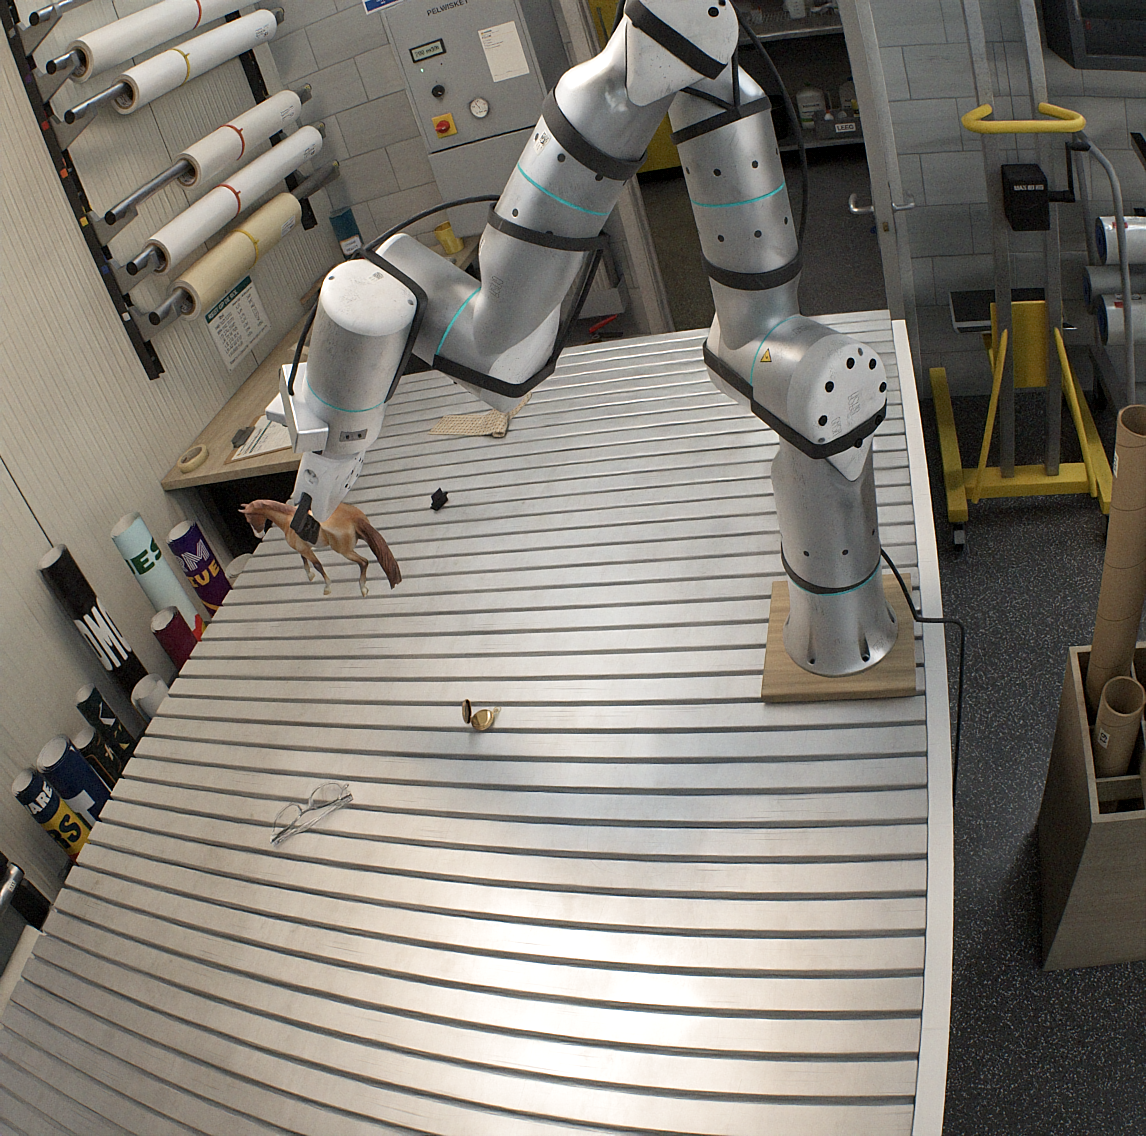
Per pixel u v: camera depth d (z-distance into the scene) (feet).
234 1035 3.177
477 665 4.464
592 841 3.508
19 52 5.659
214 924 3.648
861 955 2.803
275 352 9.481
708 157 2.701
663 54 2.289
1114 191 6.374
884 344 5.605
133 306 7.333
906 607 3.847
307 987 3.300
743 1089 2.570
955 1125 4.533
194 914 3.717
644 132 2.524
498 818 3.755
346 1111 2.858
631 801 3.602
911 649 3.666
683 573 4.532
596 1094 2.697
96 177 6.928
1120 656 4.343
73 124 6.115
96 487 7.152
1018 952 5.271
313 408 3.002
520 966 3.162
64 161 6.363
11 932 5.733
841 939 2.874
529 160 2.613
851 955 2.816
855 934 2.899
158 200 7.762
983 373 9.825
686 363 6.094
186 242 7.242
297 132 8.935
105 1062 3.153
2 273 5.991
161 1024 3.275
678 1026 2.814
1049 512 8.260
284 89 9.585
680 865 3.310
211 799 4.262
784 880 3.126
